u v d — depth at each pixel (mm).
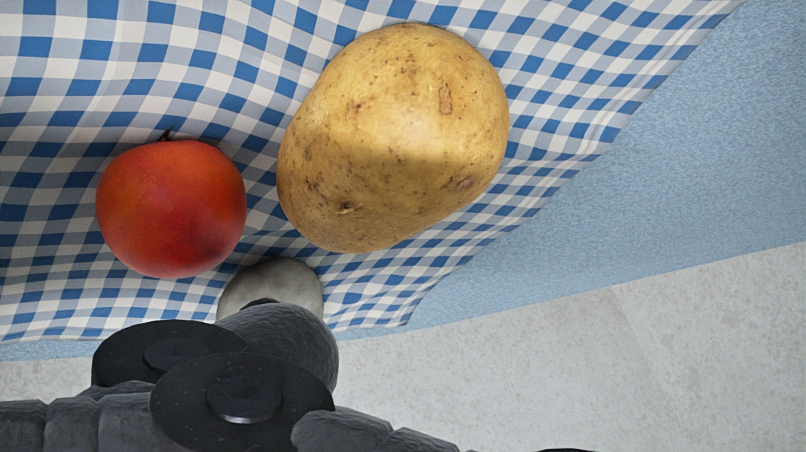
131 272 383
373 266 448
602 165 431
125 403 89
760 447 711
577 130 389
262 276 388
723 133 440
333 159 262
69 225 331
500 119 265
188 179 286
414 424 636
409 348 680
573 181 437
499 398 694
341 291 466
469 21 303
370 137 251
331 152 262
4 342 401
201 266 298
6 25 242
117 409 87
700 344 766
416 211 266
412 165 252
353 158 257
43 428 83
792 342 690
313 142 268
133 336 125
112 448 83
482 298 540
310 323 142
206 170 291
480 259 487
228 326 134
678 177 470
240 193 306
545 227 475
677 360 787
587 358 776
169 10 255
